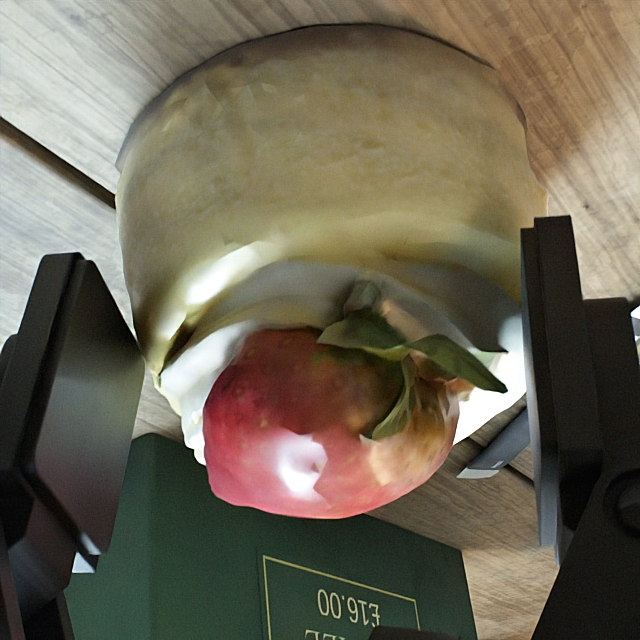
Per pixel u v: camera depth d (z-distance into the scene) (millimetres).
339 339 136
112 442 155
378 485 144
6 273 204
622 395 127
